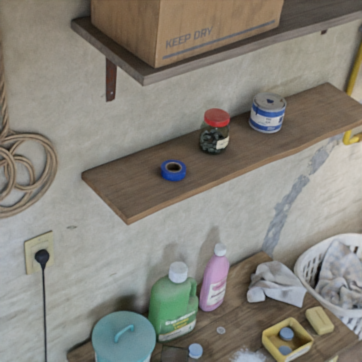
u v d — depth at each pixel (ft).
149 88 5.194
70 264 5.806
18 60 4.308
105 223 5.790
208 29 4.122
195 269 7.202
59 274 5.789
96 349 5.930
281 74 6.183
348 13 4.859
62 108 4.757
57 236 5.493
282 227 7.927
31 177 4.903
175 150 5.576
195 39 4.090
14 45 4.229
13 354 6.019
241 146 5.712
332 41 6.400
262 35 4.465
